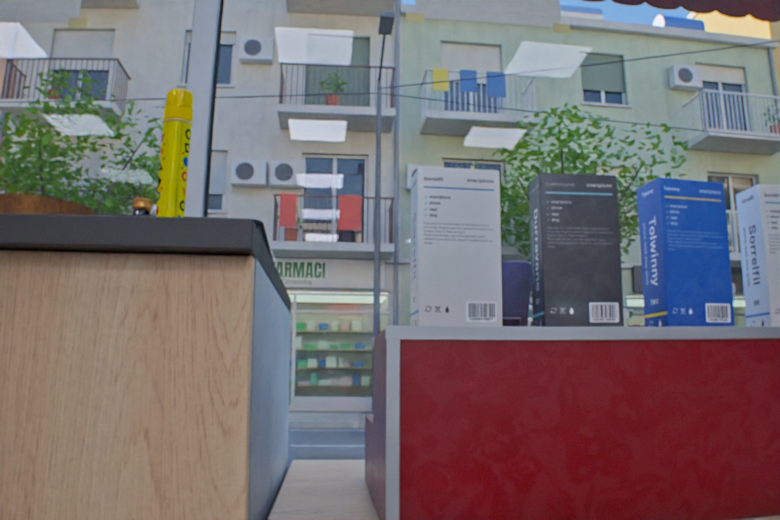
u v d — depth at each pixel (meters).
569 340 0.634
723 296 0.732
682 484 0.622
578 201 0.728
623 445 0.622
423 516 0.591
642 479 0.619
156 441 0.567
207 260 0.599
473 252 0.706
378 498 0.673
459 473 0.601
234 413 0.578
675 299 0.720
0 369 0.561
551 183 0.730
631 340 0.641
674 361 0.642
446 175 0.716
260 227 0.792
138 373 0.575
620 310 0.710
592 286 0.713
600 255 0.719
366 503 0.754
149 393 0.573
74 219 0.571
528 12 1.478
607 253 0.720
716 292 0.731
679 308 0.719
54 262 0.582
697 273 0.730
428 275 0.694
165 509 0.558
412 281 0.728
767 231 0.751
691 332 0.648
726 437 0.635
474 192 0.717
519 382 0.622
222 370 0.584
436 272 0.696
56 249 0.586
